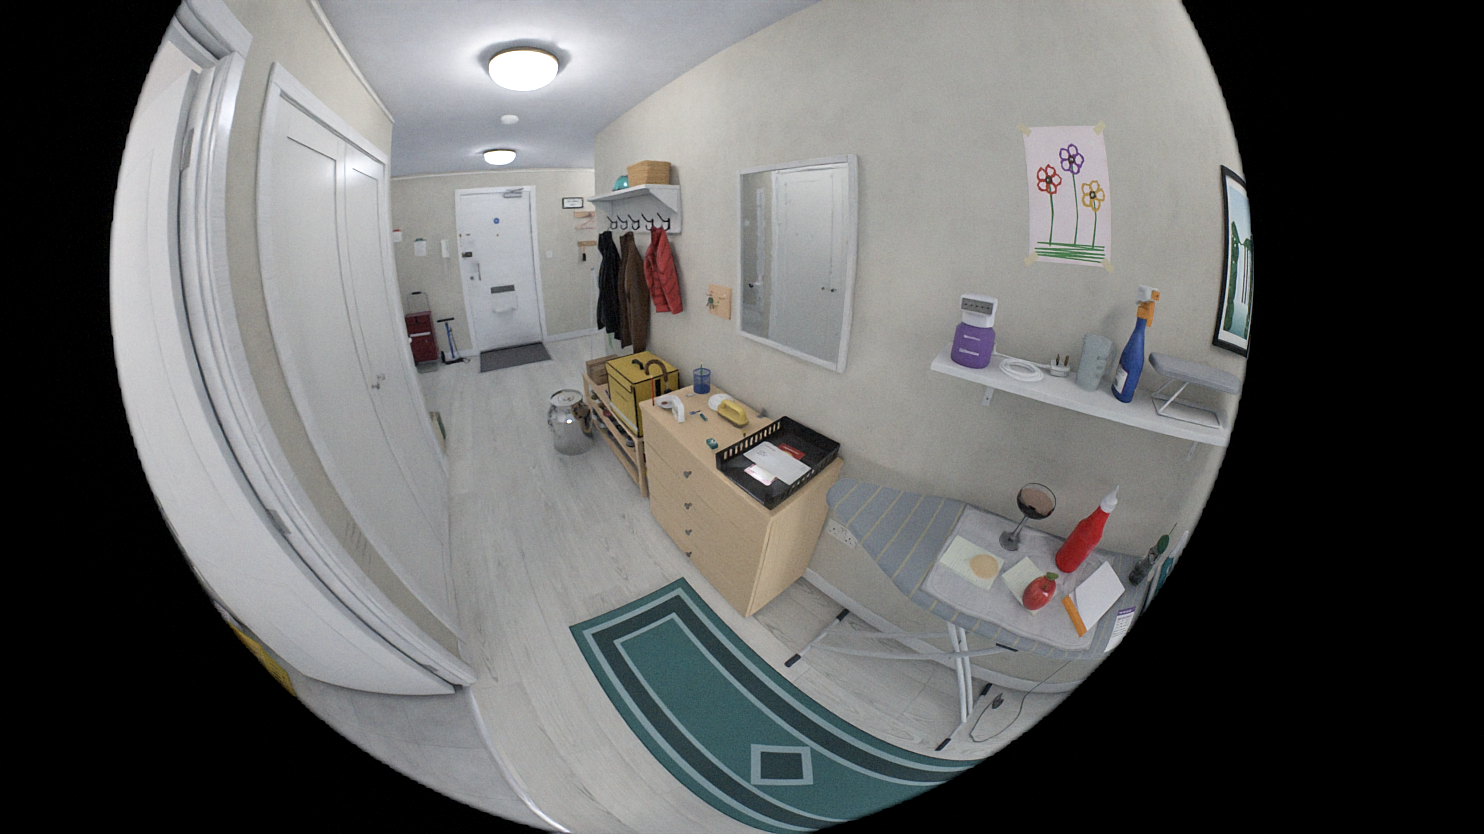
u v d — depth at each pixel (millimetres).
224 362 194
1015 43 382
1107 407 236
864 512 637
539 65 1102
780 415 1202
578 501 1640
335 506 417
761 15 918
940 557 431
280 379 372
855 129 817
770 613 926
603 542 1357
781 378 1184
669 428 1206
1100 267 327
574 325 4437
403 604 453
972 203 584
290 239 486
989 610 239
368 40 640
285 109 372
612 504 1638
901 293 775
